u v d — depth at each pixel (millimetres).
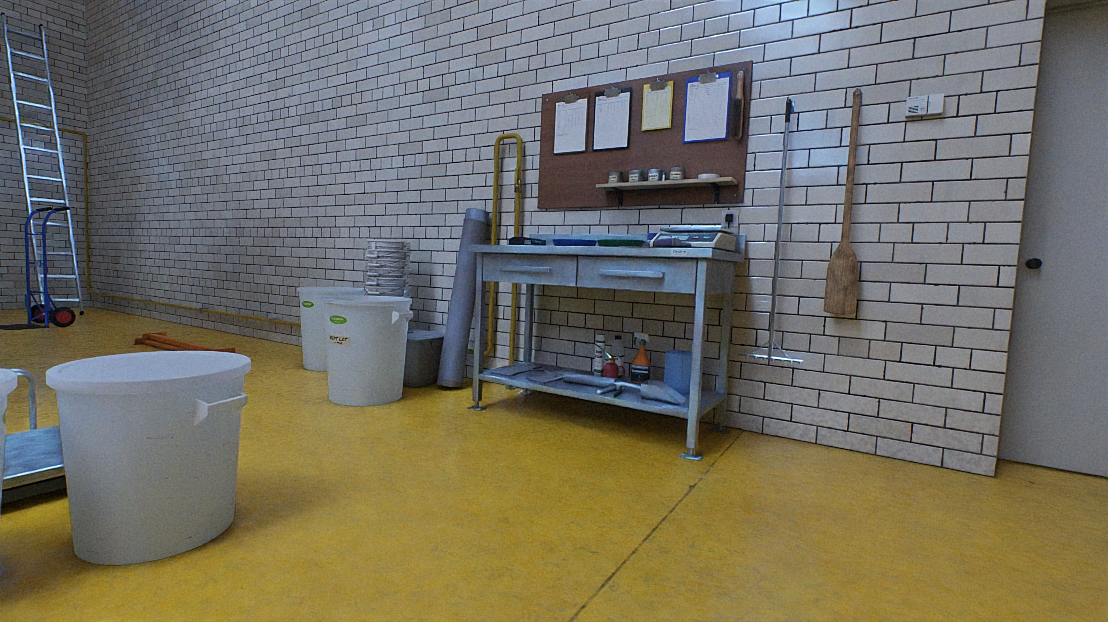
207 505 1445
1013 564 1526
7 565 1319
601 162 3084
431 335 3522
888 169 2363
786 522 1728
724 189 2723
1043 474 2274
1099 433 2259
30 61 6555
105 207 6870
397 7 3934
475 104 3583
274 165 4845
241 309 5240
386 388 2946
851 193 2363
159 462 1339
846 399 2487
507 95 3441
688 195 2823
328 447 2237
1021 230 2365
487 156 3547
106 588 1246
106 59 6669
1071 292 2287
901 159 2336
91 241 7159
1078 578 1466
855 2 2403
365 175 4196
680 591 1329
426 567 1387
